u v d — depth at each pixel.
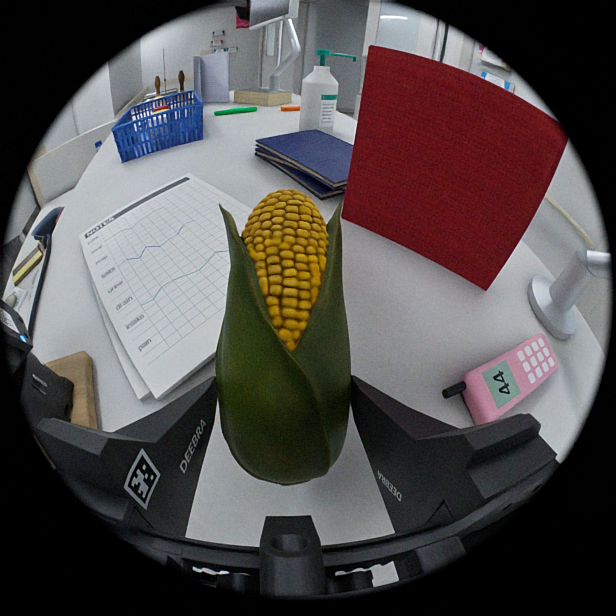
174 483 0.065
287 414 0.091
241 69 4.130
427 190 0.235
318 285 0.103
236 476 0.145
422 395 0.189
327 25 2.890
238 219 0.286
